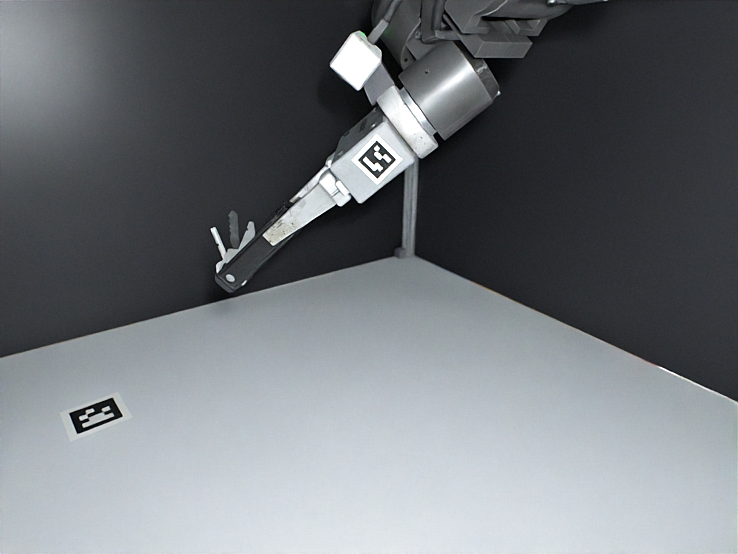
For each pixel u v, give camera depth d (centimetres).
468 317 78.5
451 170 89.3
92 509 44.8
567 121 69.1
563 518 44.3
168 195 72.7
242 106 74.8
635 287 66.5
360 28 81.9
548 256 76.5
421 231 100.1
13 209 62.6
